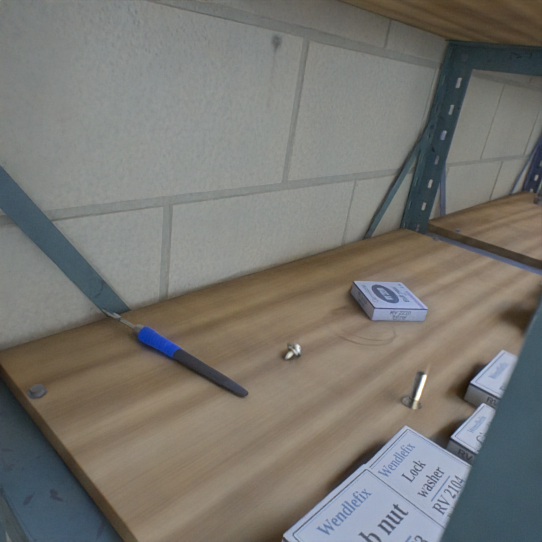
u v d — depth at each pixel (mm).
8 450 353
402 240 907
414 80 828
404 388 463
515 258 941
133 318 514
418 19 646
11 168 396
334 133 713
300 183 703
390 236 920
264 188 647
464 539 74
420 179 985
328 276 695
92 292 493
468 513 72
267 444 369
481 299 693
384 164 863
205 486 325
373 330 562
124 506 303
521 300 710
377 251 828
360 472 278
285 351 495
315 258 756
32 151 403
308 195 724
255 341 505
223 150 562
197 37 478
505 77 1139
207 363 457
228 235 624
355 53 677
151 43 445
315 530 239
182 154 520
